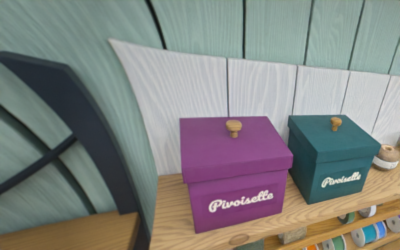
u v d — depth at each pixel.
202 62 0.434
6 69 0.389
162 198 0.461
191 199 0.368
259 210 0.456
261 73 0.499
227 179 0.380
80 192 0.500
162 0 0.387
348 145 0.494
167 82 0.425
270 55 0.508
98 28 0.383
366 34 0.594
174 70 0.420
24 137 0.428
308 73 0.552
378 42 0.625
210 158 0.360
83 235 0.476
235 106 0.511
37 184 0.465
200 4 0.406
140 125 0.461
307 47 0.541
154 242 0.387
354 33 0.577
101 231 0.482
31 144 0.434
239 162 0.369
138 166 0.501
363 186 0.601
